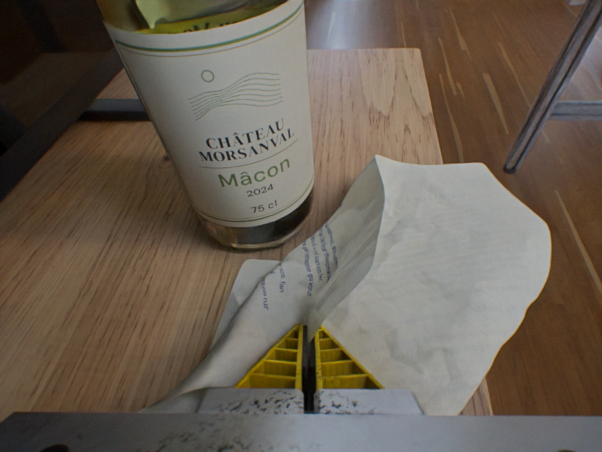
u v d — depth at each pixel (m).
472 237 0.183
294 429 0.071
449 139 1.113
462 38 1.557
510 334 0.152
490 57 1.431
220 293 0.189
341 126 0.278
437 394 0.127
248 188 0.160
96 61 0.204
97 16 0.203
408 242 0.192
